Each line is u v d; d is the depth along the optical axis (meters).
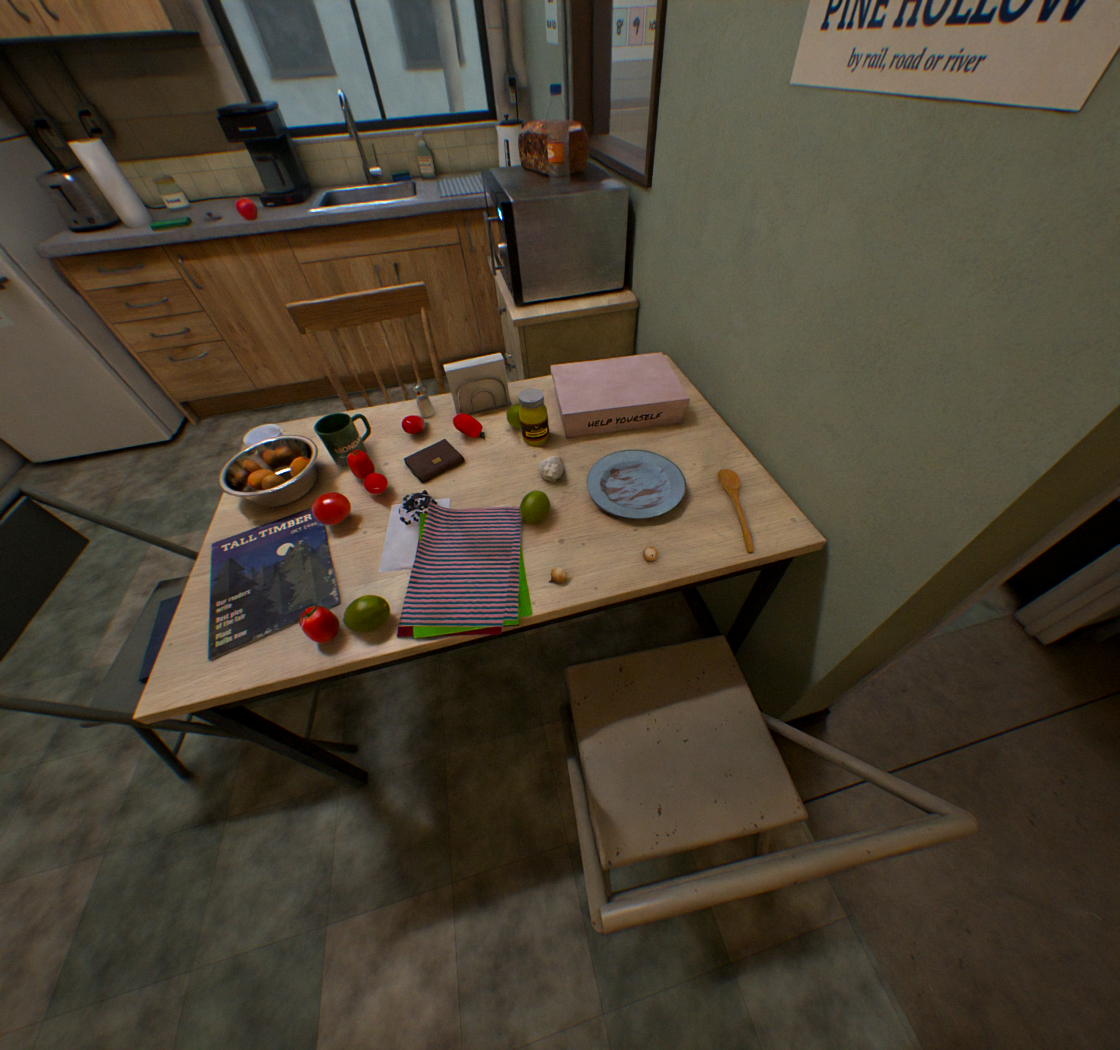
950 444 0.556
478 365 1.038
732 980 0.937
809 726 1.269
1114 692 1.299
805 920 0.994
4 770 1.280
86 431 2.156
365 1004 0.936
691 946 0.974
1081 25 0.372
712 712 0.880
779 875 0.441
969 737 1.232
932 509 0.599
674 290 1.176
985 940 0.962
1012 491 0.500
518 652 1.459
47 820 1.190
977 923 0.980
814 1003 0.910
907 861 1.057
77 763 1.284
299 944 1.003
